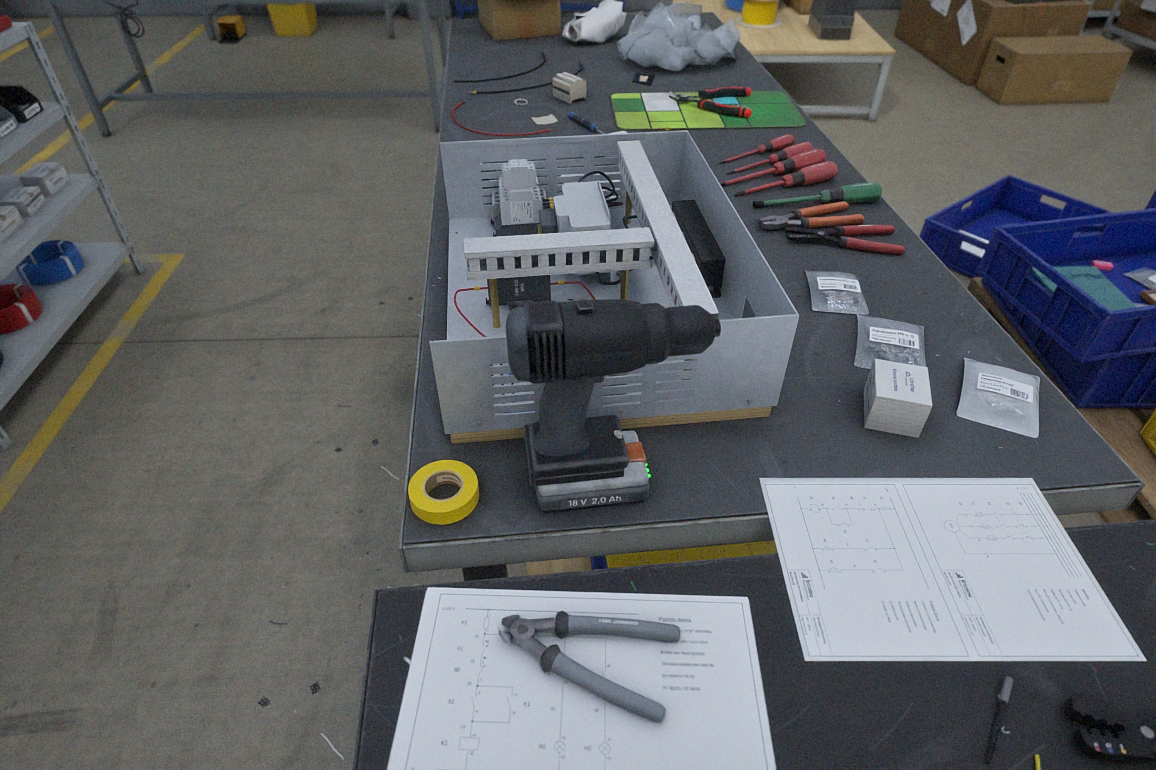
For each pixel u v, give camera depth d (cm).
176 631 157.5
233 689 147.8
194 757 137.7
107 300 252.7
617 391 80.2
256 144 353.5
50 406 211.7
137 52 386.8
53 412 209.7
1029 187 289.2
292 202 307.9
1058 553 71.2
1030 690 60.8
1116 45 385.1
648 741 57.0
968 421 85.3
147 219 296.6
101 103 355.3
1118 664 62.6
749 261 89.6
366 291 257.0
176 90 410.1
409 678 60.9
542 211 103.0
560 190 117.5
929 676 61.8
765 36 370.2
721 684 60.5
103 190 244.1
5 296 226.4
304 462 195.0
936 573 69.5
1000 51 390.1
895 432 83.6
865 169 332.4
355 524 179.4
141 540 175.7
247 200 309.3
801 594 67.7
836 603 67.0
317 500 185.1
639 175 102.4
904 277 108.8
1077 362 189.8
